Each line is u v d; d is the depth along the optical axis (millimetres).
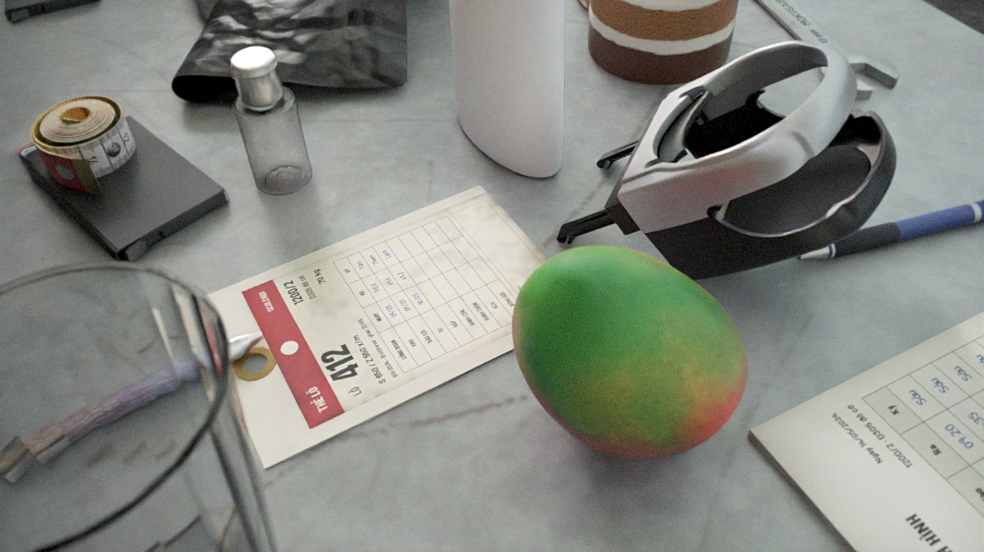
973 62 479
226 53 488
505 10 367
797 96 464
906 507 284
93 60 532
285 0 519
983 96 455
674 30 454
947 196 400
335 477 309
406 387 335
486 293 368
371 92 490
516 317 276
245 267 390
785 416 312
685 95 383
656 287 256
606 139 446
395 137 457
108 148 427
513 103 399
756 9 534
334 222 410
